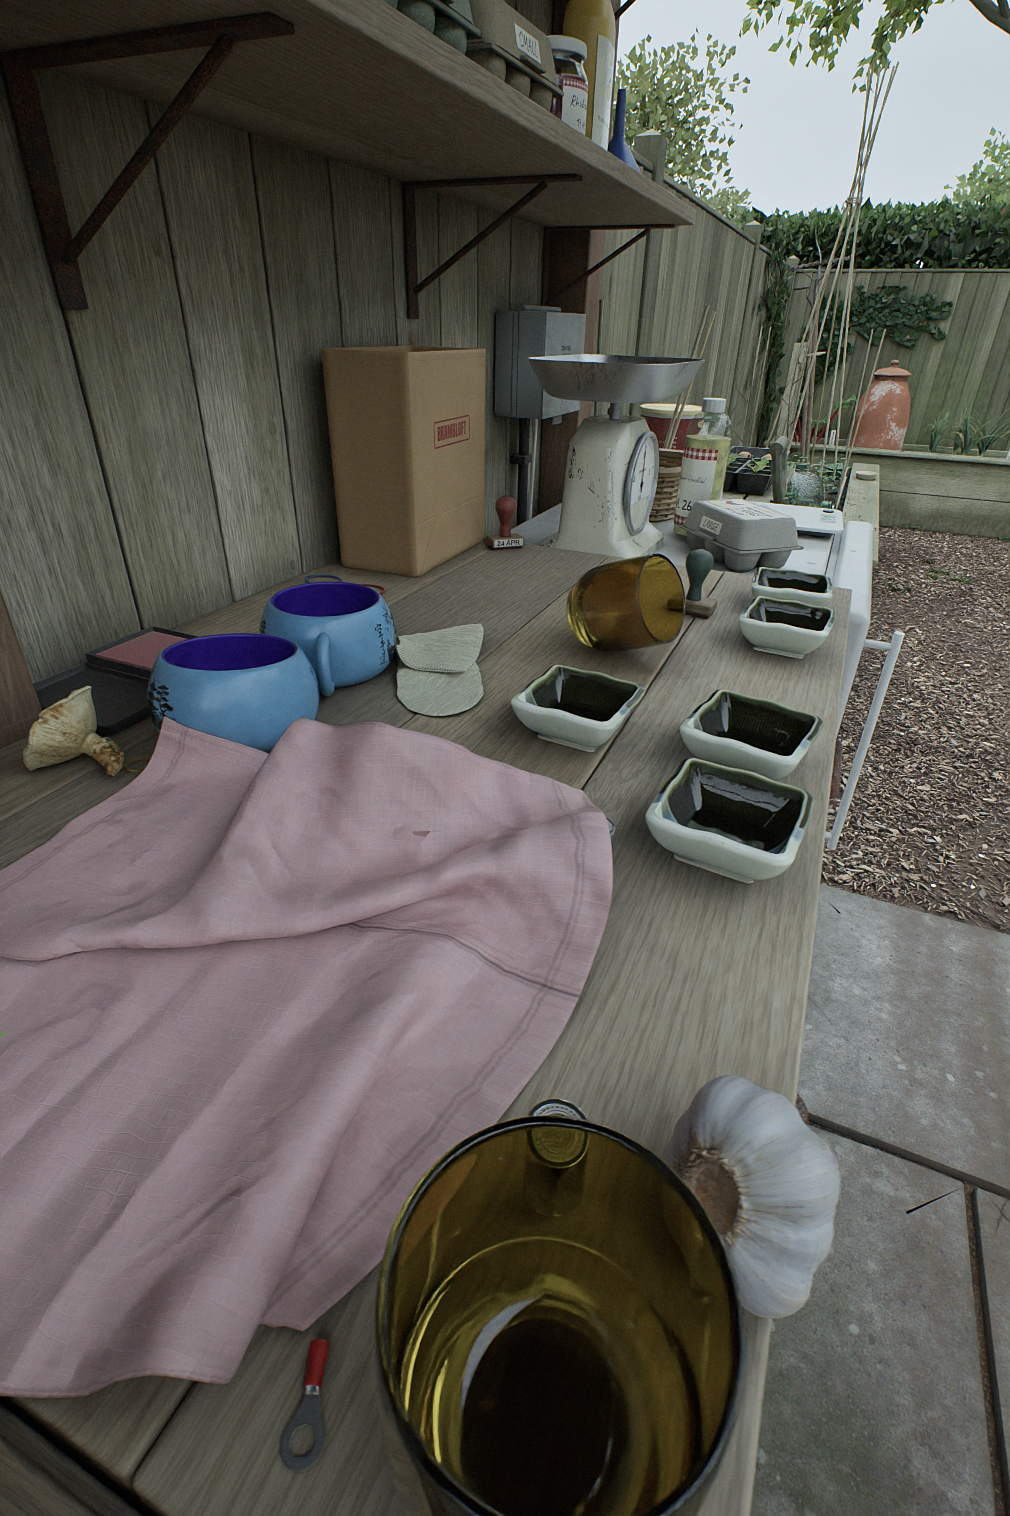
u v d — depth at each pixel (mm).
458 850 391
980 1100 1252
